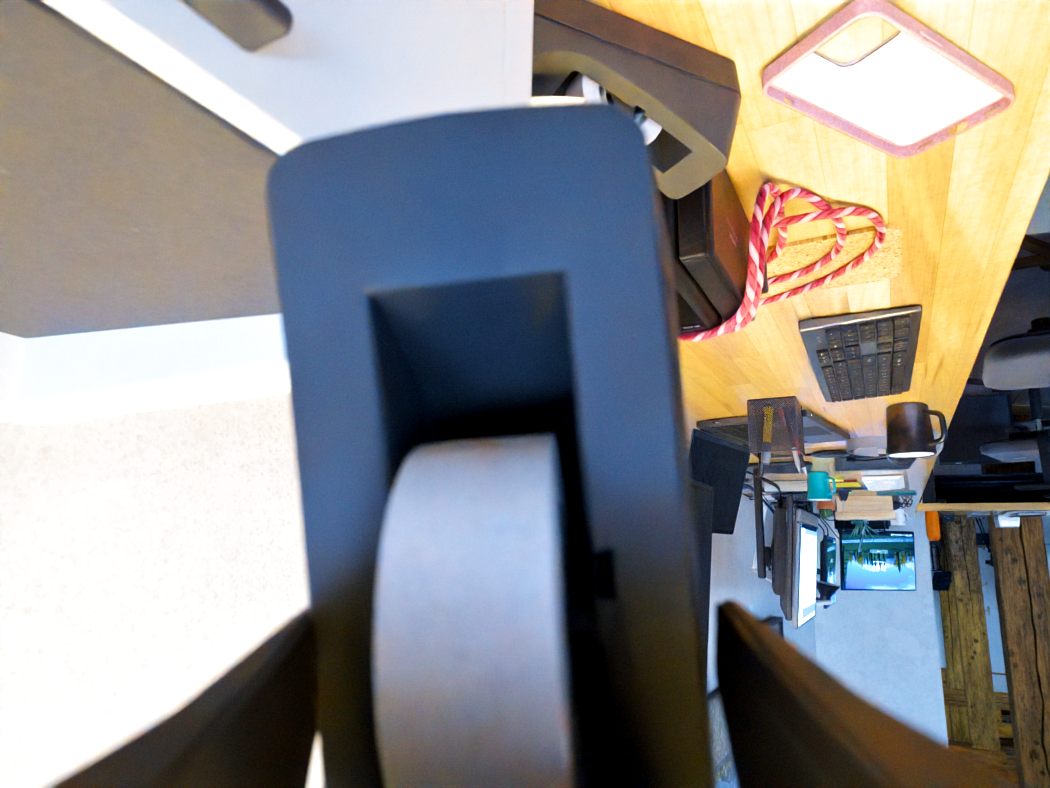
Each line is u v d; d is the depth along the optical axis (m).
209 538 0.733
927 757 0.058
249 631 0.768
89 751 0.610
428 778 0.067
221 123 0.139
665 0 0.344
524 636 0.067
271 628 0.795
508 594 0.068
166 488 0.694
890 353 0.888
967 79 0.391
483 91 0.226
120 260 0.232
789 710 0.072
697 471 1.480
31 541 0.582
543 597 0.068
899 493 2.955
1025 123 0.434
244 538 0.772
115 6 0.115
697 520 1.191
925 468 2.137
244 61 0.138
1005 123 0.434
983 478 4.539
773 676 0.075
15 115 0.144
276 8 0.129
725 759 2.571
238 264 0.224
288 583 0.823
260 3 0.126
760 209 0.475
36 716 0.575
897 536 4.382
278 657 0.079
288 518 0.831
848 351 0.872
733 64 0.382
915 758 0.058
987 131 0.443
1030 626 4.542
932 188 0.513
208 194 0.173
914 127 0.437
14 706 0.561
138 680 0.653
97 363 0.346
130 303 0.288
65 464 0.611
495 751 0.066
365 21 0.174
